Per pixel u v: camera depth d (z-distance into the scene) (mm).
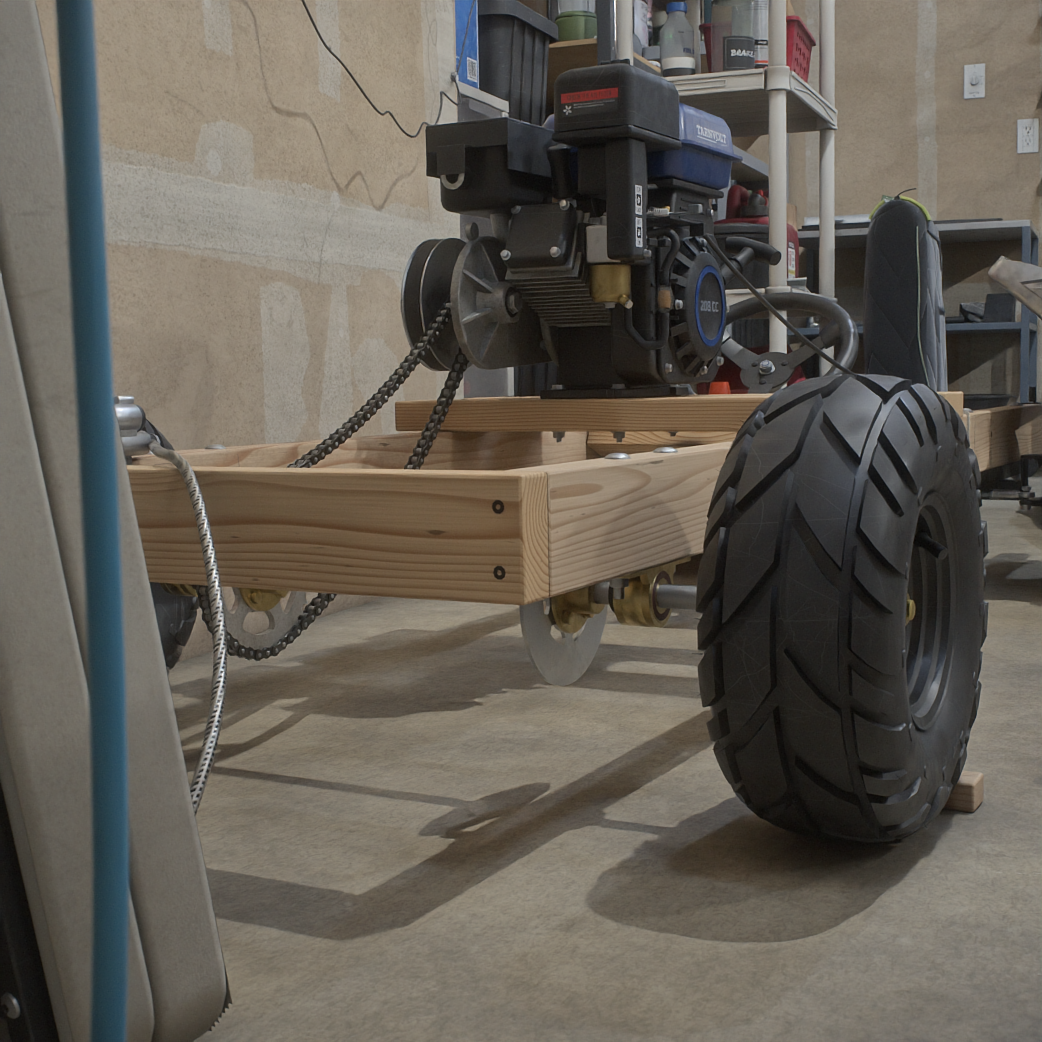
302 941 980
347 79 2365
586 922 1004
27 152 674
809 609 1007
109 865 380
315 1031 844
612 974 916
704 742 1487
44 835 693
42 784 690
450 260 1767
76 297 367
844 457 1045
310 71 2258
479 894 1062
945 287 5430
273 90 2161
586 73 1608
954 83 5351
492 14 3142
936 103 5380
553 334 1849
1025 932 971
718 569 1049
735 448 1091
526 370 3269
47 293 685
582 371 1847
